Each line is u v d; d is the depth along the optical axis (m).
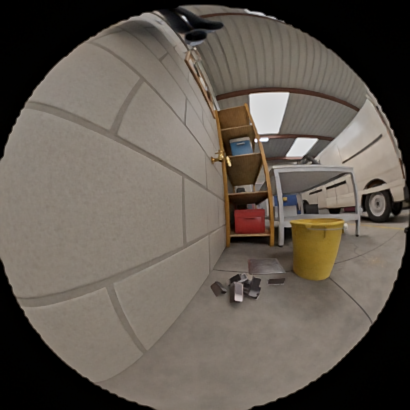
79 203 0.078
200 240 0.412
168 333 0.156
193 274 0.334
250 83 1.247
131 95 0.116
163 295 0.189
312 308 0.135
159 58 0.130
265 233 0.870
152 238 0.192
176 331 0.166
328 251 0.223
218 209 0.736
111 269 0.106
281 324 0.138
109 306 0.082
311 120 1.661
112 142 0.112
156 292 0.173
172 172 0.266
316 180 0.922
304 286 0.244
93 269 0.082
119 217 0.132
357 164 0.552
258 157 0.940
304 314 0.132
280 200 0.763
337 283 0.155
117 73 0.062
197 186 0.416
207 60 0.806
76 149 0.065
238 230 0.973
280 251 0.659
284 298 0.231
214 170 0.707
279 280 0.315
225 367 0.062
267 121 2.355
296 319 0.131
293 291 0.246
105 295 0.084
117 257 0.119
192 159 0.382
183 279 0.273
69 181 0.064
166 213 0.239
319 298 0.153
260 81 1.126
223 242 0.857
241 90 1.469
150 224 0.191
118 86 0.082
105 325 0.060
